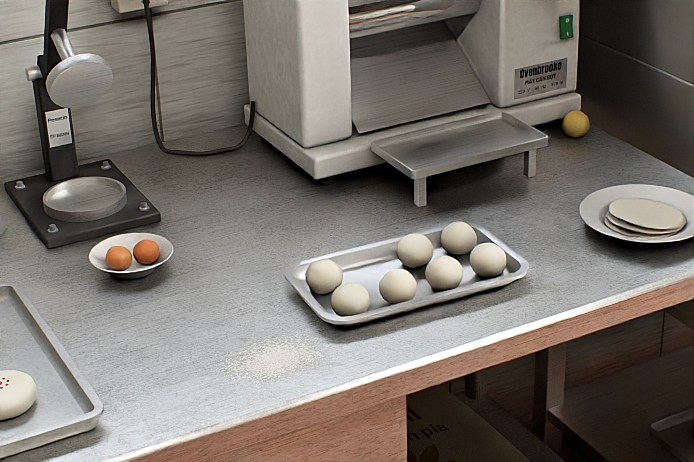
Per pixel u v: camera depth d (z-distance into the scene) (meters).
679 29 1.797
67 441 1.273
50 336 1.406
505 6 1.792
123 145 1.931
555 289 1.506
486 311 1.467
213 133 1.947
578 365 2.575
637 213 1.618
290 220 1.684
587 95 2.021
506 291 1.505
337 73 1.730
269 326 1.453
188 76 1.938
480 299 1.491
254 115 1.882
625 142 1.871
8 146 1.848
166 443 1.270
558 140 1.885
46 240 1.627
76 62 1.561
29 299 1.478
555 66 1.872
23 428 1.288
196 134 1.981
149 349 1.418
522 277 1.533
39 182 1.778
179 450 1.277
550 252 1.585
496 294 1.500
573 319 1.464
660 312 2.628
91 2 1.823
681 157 1.858
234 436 1.302
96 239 1.653
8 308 1.498
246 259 1.594
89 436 1.280
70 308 1.502
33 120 1.850
